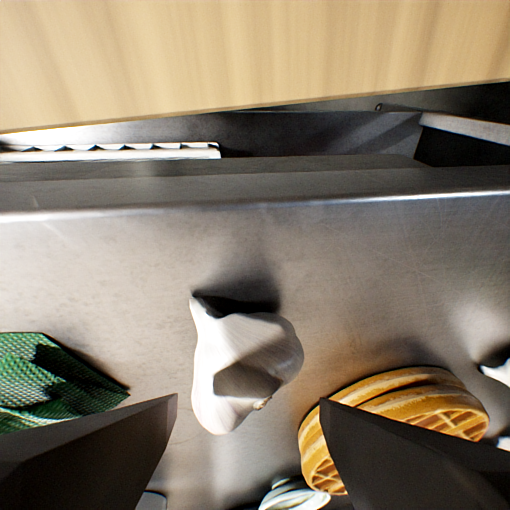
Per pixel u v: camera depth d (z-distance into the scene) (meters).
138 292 0.144
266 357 0.124
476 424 0.232
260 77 0.088
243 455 0.281
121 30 0.076
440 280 0.180
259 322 0.140
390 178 0.157
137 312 0.151
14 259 0.122
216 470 0.290
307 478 0.236
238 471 0.302
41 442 0.054
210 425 0.129
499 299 0.203
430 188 0.144
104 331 0.155
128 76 0.082
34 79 0.079
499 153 1.153
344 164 0.260
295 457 0.308
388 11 0.084
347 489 0.087
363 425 0.080
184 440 0.242
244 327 0.136
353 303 0.178
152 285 0.143
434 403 0.201
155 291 0.145
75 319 0.147
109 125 0.643
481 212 0.153
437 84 0.098
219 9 0.077
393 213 0.143
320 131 0.732
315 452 0.220
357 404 0.221
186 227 0.128
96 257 0.128
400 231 0.151
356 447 0.083
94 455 0.062
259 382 0.119
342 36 0.085
